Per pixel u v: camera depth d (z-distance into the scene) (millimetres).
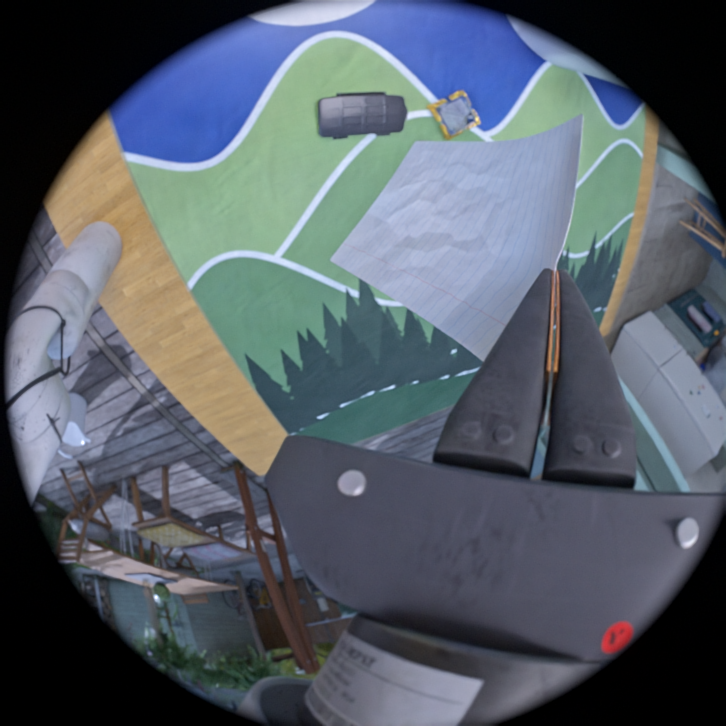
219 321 542
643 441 1506
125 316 453
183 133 299
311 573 55
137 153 286
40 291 202
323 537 59
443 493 60
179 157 322
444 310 189
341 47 279
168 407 1804
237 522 3321
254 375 661
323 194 448
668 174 1594
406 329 711
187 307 498
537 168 156
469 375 919
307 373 708
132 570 1868
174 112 270
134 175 307
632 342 2889
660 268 2522
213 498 2764
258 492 2780
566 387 78
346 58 295
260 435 810
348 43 276
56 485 1868
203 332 545
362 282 590
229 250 459
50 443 183
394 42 287
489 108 397
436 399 950
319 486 68
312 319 612
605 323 1004
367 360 740
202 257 448
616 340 3224
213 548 2427
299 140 374
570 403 73
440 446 76
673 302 3069
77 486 1988
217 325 546
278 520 2698
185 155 325
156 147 295
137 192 327
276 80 294
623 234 701
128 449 1922
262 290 532
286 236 478
